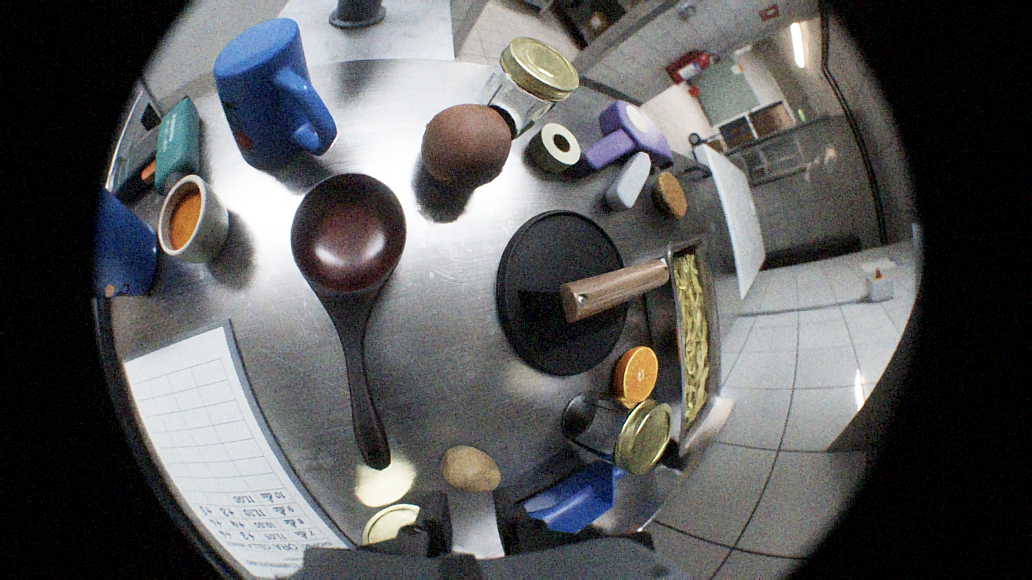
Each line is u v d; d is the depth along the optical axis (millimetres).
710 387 357
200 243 88
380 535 120
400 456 176
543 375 251
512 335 231
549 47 185
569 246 277
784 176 1631
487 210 247
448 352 213
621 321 301
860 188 697
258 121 103
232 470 85
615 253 310
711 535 128
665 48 1270
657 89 1869
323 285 155
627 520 208
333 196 171
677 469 263
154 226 73
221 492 64
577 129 329
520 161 274
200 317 107
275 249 155
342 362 171
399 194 210
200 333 103
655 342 322
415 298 207
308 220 159
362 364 153
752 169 2000
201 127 102
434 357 207
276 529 85
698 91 3811
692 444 285
